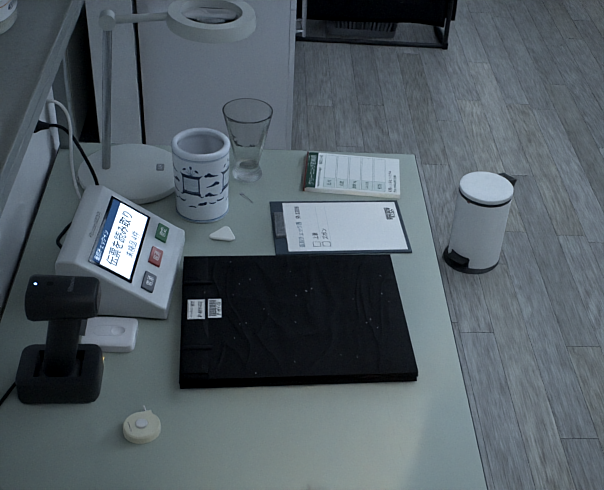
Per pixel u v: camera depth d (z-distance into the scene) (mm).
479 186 2948
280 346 1458
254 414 1381
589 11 4893
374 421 1393
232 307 1517
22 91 894
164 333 1496
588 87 4200
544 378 2707
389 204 1836
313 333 1487
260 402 1401
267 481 1288
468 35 4512
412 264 1699
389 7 4244
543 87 4157
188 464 1298
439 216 3296
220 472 1292
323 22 4468
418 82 4078
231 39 1608
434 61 4255
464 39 4472
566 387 2686
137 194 1748
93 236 1506
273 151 1953
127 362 1439
